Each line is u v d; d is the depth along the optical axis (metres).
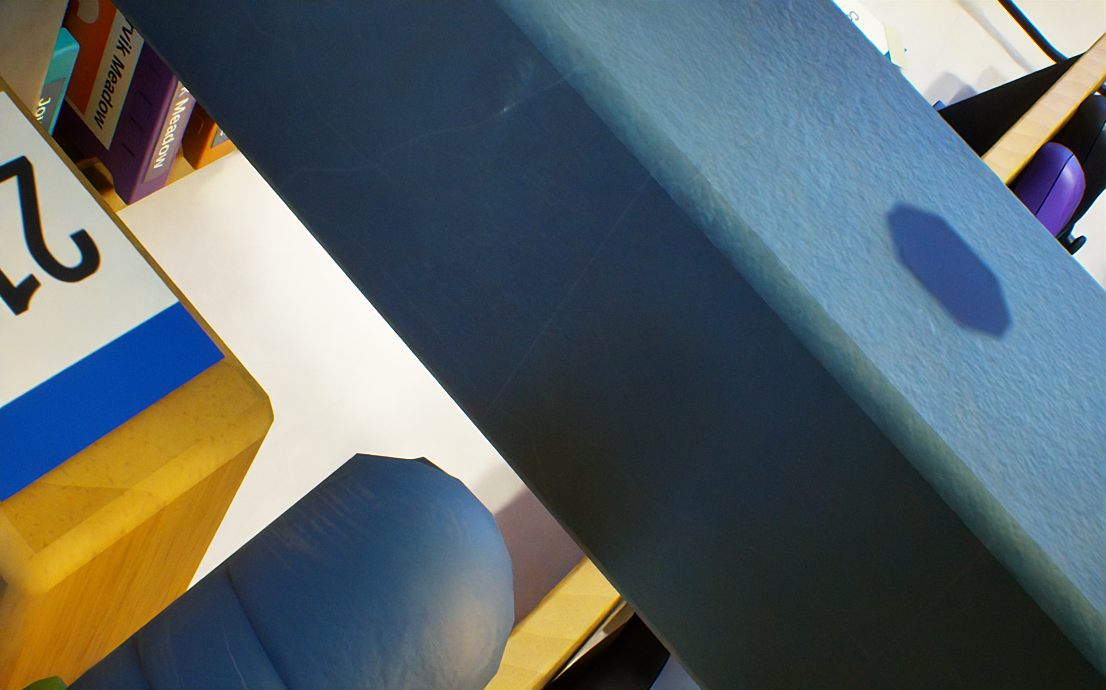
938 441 0.119
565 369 0.135
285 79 0.142
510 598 0.087
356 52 0.135
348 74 0.137
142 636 0.085
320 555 0.082
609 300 0.130
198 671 0.081
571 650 0.451
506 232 0.133
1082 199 0.773
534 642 0.425
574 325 0.133
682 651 0.140
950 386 0.123
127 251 0.137
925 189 0.136
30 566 0.118
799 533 0.127
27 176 0.136
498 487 0.612
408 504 0.084
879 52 0.145
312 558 0.083
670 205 0.123
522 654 0.421
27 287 0.130
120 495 0.125
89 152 0.541
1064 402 0.129
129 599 0.140
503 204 0.132
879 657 0.127
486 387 0.142
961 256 0.132
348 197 0.143
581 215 0.128
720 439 0.128
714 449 0.129
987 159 0.669
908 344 0.123
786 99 0.133
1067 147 0.769
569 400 0.136
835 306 0.121
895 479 0.120
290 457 0.574
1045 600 0.117
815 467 0.124
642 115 0.123
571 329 0.133
